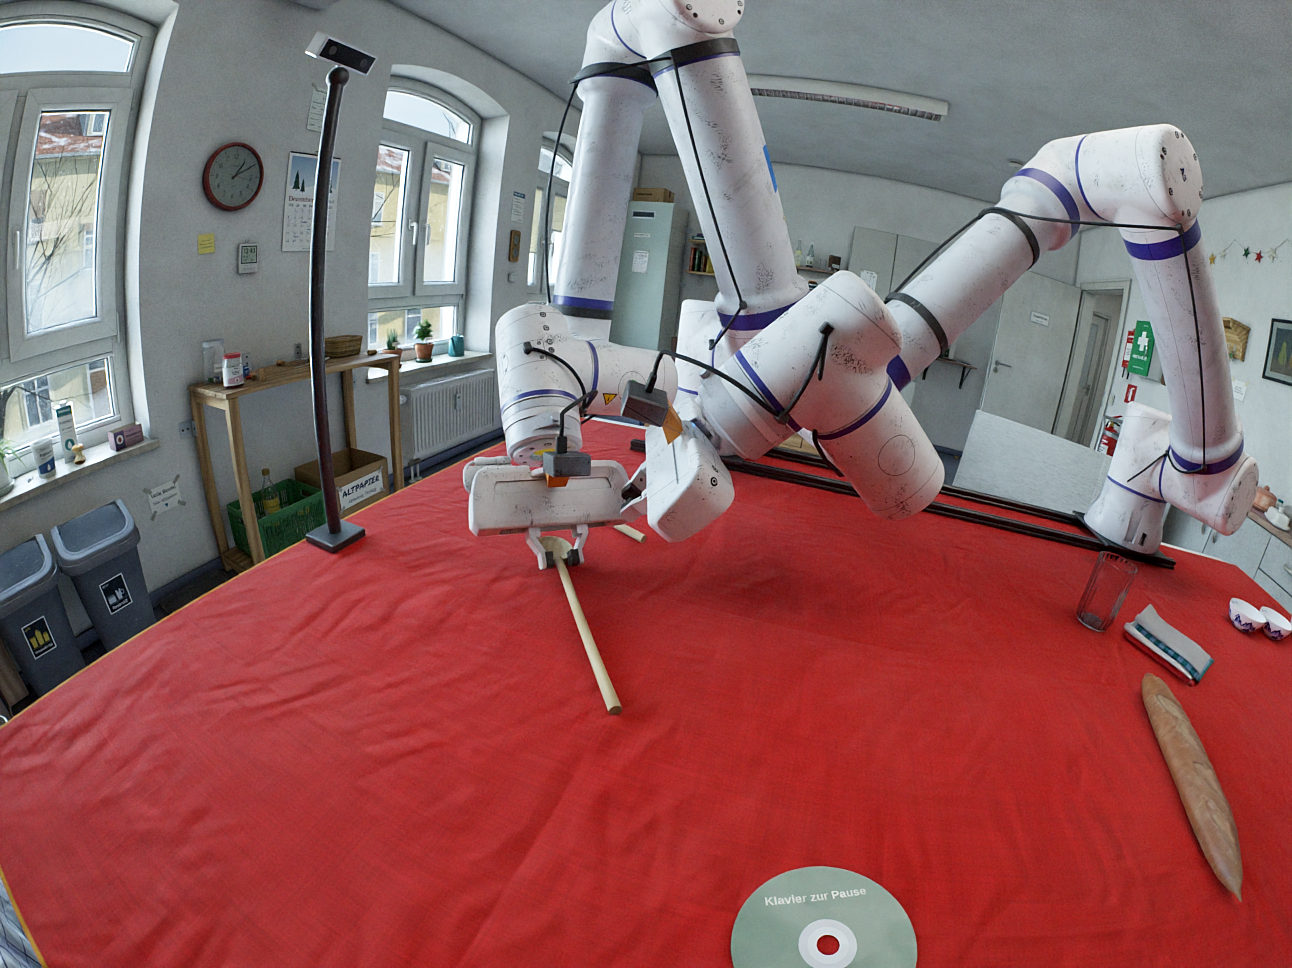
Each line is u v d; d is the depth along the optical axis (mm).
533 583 573
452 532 655
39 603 720
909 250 4055
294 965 156
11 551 674
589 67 623
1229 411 508
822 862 285
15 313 694
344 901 207
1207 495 598
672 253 4749
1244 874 172
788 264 740
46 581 742
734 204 669
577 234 724
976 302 577
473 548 626
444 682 407
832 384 454
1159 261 451
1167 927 168
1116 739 371
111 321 1116
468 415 3131
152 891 147
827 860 287
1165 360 555
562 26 2044
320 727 327
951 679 475
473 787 315
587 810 315
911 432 487
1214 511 587
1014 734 395
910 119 2685
